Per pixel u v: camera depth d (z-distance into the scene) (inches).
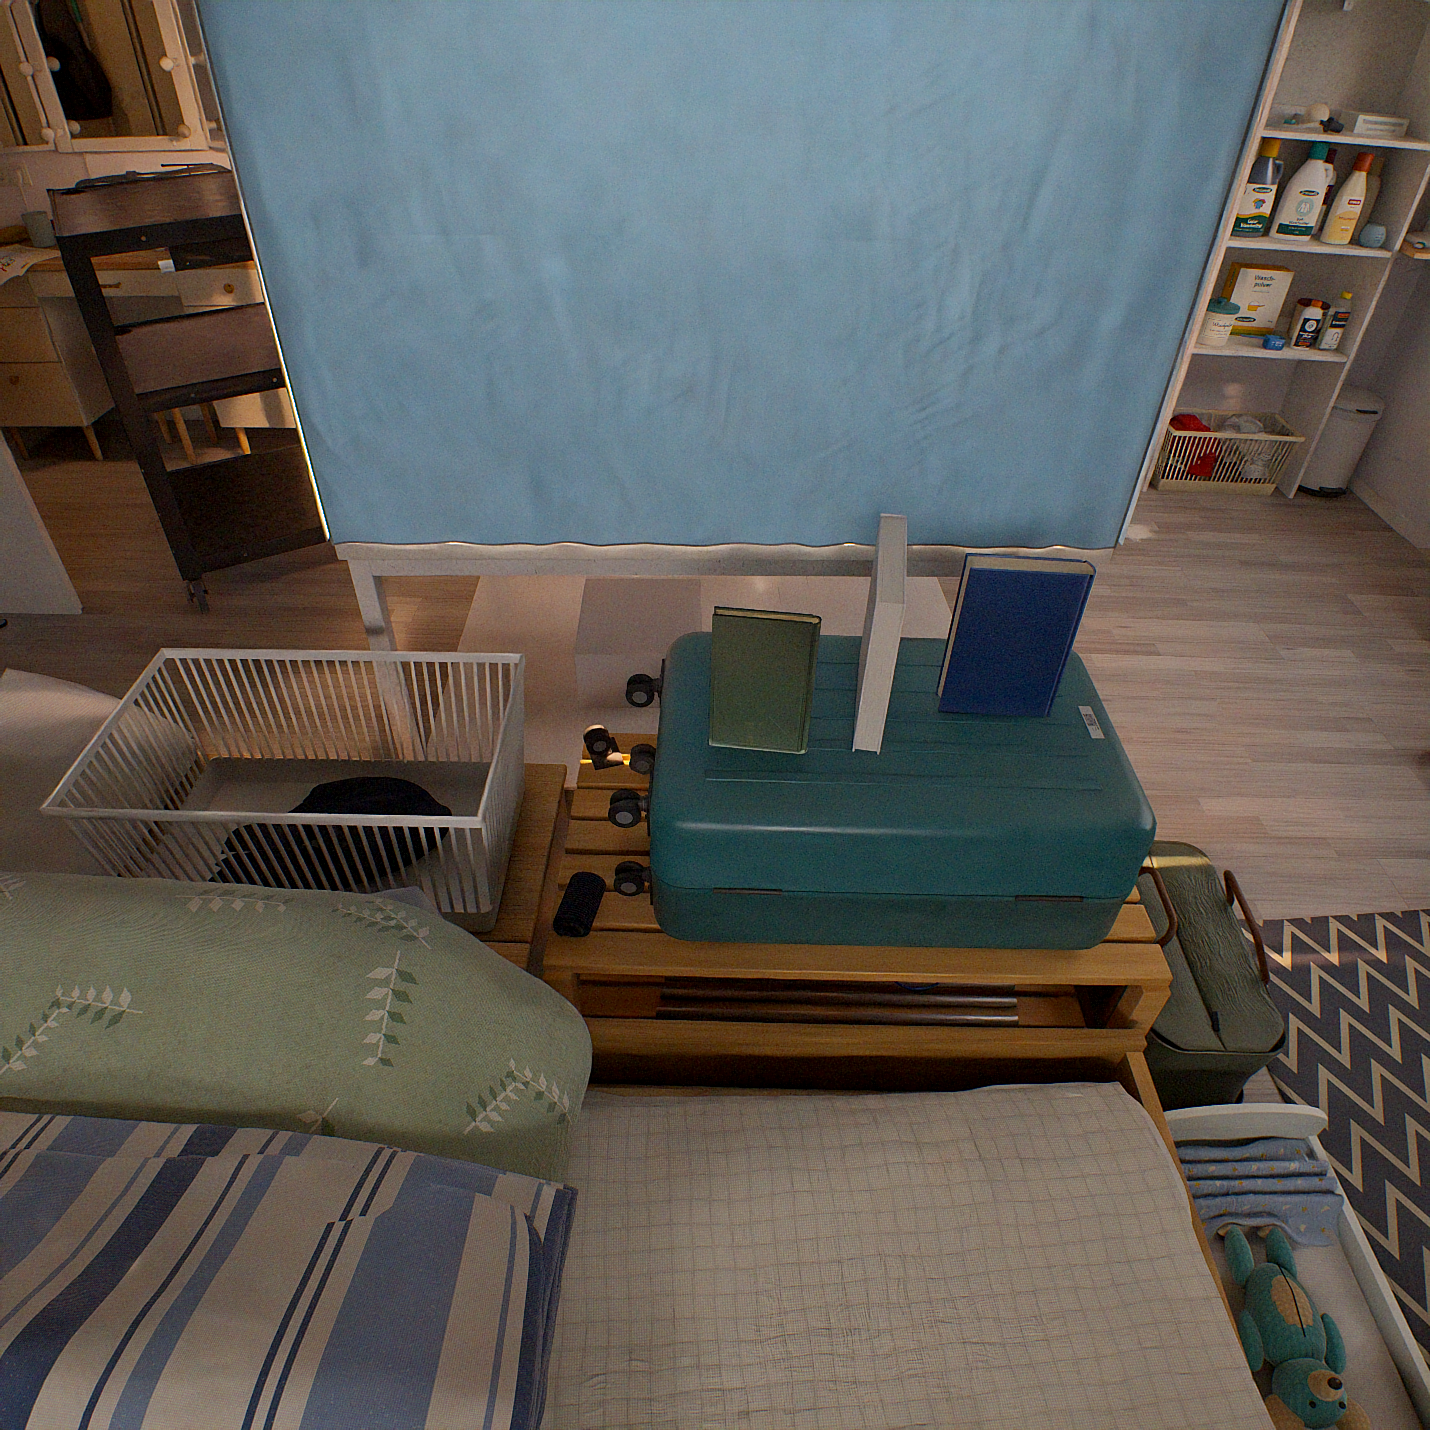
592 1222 40.73
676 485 54.87
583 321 48.49
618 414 51.98
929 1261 40.19
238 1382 21.00
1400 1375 46.44
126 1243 24.75
